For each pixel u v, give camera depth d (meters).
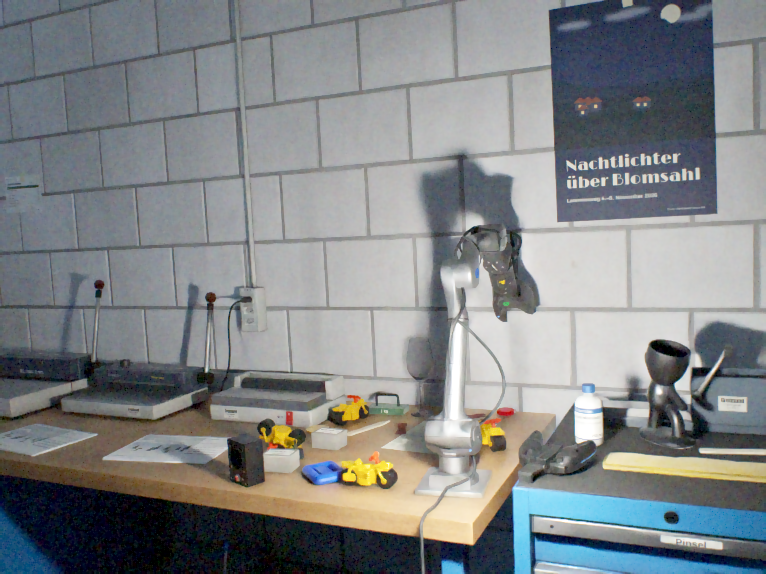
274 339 2.501
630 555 1.345
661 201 1.936
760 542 1.226
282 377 2.306
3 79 2.921
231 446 1.643
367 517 1.458
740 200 1.858
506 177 2.105
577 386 2.090
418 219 2.234
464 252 1.594
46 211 2.895
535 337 2.120
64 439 2.054
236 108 2.475
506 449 1.787
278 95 2.393
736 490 1.314
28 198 2.929
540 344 2.116
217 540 2.704
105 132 2.722
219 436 2.027
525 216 2.094
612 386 2.042
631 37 1.923
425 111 2.187
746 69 1.819
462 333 1.565
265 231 2.470
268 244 2.472
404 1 2.185
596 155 1.993
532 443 1.504
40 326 2.979
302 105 2.359
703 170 1.885
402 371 2.311
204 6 2.478
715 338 1.917
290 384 2.233
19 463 1.882
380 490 1.556
